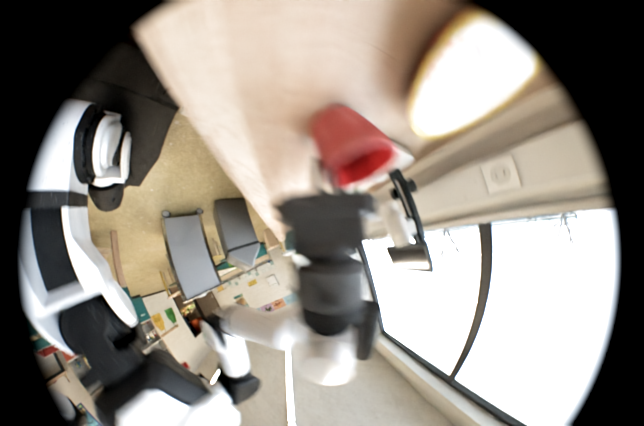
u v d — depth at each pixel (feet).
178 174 1.160
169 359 0.334
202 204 2.522
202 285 2.337
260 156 0.412
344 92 0.185
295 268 0.401
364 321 0.396
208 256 2.692
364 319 0.395
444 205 0.784
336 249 0.356
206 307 11.130
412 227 0.795
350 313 0.344
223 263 11.314
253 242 3.649
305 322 0.382
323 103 0.229
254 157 0.400
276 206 0.393
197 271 2.299
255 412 2.711
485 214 0.450
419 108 0.167
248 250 3.477
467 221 0.639
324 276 0.320
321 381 0.321
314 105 0.232
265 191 0.749
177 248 1.871
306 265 0.399
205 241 2.662
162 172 0.826
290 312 0.621
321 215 0.358
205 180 1.853
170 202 1.528
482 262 0.726
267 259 12.484
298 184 0.859
